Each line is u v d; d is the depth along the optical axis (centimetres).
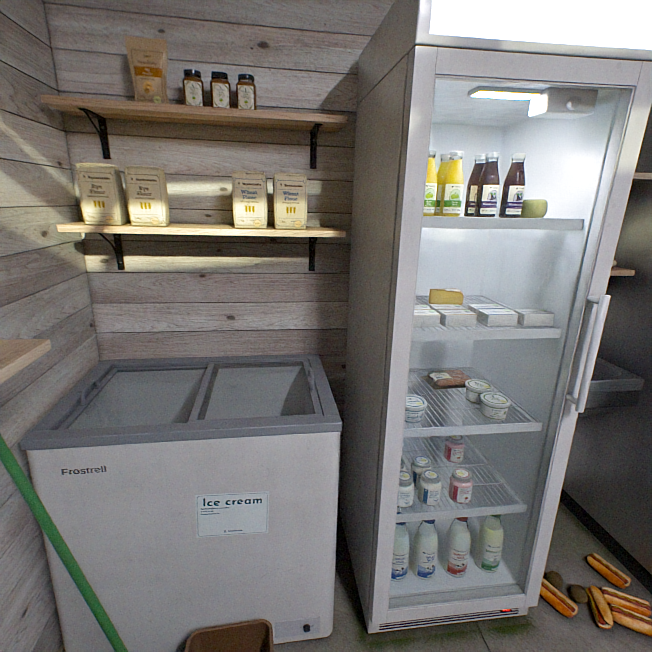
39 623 122.1
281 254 163.6
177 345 168.2
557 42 95.0
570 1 93.0
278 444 118.2
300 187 137.2
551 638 149.6
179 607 129.9
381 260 119.6
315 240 150.0
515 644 147.1
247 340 171.9
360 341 148.6
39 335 122.6
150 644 132.4
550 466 131.5
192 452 115.0
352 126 153.7
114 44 136.3
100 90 139.3
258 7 139.0
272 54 143.4
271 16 140.2
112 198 129.9
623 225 174.2
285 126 144.3
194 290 162.8
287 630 139.0
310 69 146.3
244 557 128.0
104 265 155.3
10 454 90.1
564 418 126.3
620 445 177.6
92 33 134.7
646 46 98.2
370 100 129.3
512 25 92.6
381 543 130.3
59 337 134.0
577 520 205.2
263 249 162.0
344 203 161.4
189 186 151.6
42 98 121.2
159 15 136.1
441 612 142.8
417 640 147.0
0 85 108.1
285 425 117.0
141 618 128.9
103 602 125.1
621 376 161.7
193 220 155.2
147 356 167.8
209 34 139.1
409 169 98.0
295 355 169.9
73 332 143.5
